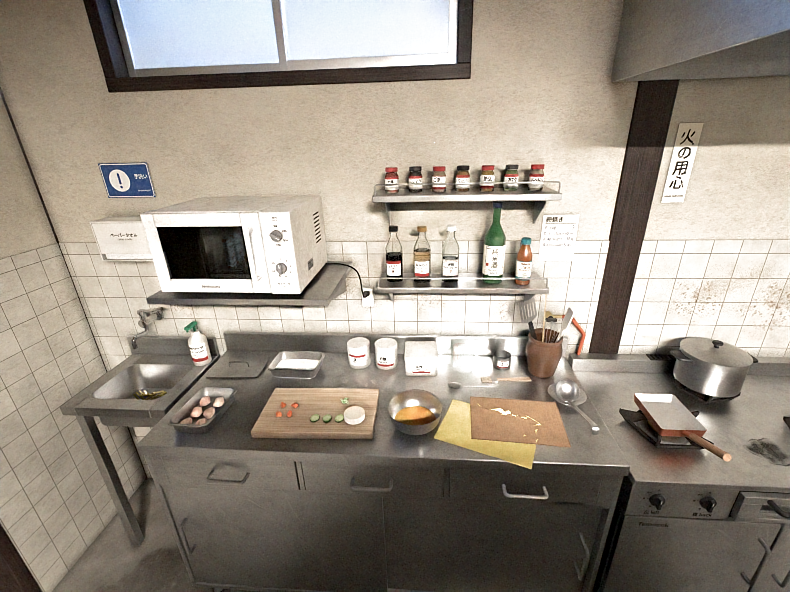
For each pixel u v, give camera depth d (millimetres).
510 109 1293
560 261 1477
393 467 1161
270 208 1152
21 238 1473
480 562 1350
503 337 1600
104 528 1853
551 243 1451
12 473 1443
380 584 1403
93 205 1541
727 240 1398
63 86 1375
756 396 1422
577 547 1283
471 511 1257
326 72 1288
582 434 1197
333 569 1390
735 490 1083
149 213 1134
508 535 1287
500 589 1399
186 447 1188
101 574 1655
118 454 1933
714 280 1459
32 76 1370
